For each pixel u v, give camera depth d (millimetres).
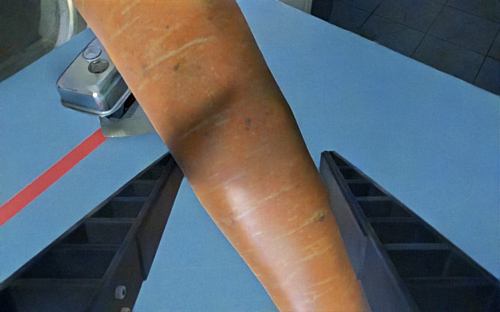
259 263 118
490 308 69
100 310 64
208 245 387
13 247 386
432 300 69
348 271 118
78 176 436
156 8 107
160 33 108
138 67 113
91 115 491
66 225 400
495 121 484
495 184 429
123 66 119
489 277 69
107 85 463
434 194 421
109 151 457
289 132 117
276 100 117
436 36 1782
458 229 397
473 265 73
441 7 1919
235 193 113
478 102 503
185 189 426
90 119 487
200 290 361
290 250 114
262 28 596
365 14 1883
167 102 112
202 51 108
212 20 110
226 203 115
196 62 108
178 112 112
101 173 438
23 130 476
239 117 109
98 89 453
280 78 530
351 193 103
